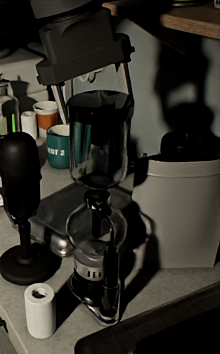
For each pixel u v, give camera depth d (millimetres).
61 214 884
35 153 650
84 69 538
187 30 614
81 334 656
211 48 798
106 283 621
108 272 609
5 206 696
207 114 851
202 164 632
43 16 507
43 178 1065
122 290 726
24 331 669
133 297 711
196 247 728
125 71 555
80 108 540
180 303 582
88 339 544
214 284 607
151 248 734
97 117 528
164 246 726
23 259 770
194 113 882
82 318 682
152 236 717
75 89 1305
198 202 669
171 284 729
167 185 656
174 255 741
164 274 751
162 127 986
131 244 740
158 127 998
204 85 837
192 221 690
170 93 931
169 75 918
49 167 1110
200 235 711
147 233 717
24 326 677
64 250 811
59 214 885
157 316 568
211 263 753
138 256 752
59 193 946
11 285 756
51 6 492
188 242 718
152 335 545
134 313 682
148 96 1001
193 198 665
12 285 756
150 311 574
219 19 592
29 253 766
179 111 920
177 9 674
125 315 680
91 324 670
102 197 624
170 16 638
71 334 657
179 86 900
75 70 537
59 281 756
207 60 814
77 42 524
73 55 531
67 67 535
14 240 864
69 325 672
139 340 539
